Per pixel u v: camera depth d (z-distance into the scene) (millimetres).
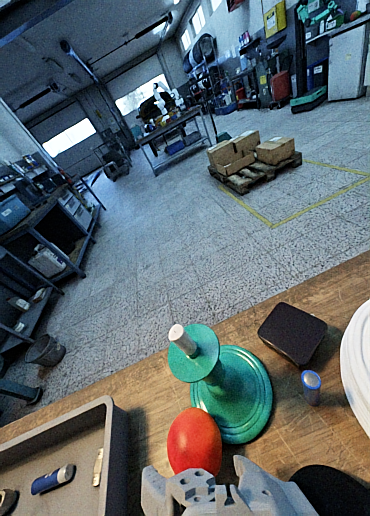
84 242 2930
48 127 10460
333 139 2413
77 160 11587
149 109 7633
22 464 273
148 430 244
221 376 190
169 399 260
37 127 10358
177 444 180
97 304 1980
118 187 5621
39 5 2810
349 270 284
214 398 217
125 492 205
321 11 3406
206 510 84
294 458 181
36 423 315
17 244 2595
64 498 226
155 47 9720
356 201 1540
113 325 1669
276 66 4347
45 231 2961
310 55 3947
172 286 1713
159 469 214
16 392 1322
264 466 185
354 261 290
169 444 187
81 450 255
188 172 3893
